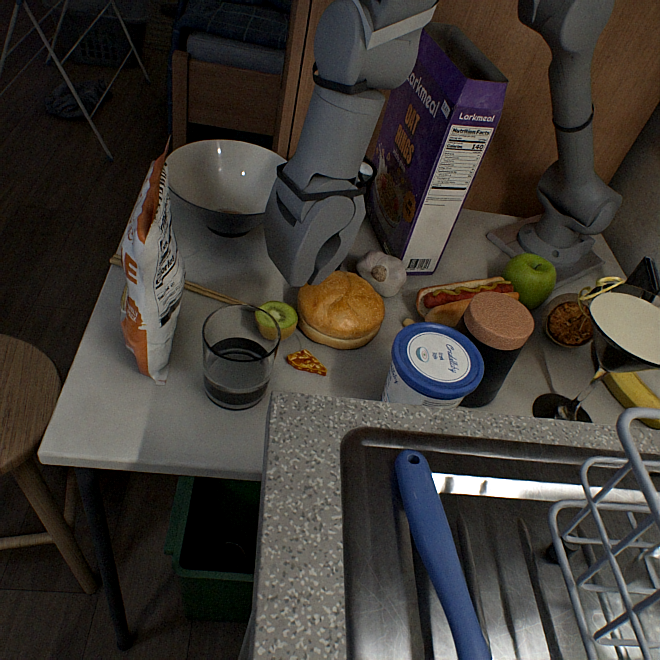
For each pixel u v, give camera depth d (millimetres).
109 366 627
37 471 912
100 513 680
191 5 1949
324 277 626
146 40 3011
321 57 487
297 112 919
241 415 614
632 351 551
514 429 452
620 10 816
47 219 1883
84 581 1098
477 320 611
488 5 809
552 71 637
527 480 417
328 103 498
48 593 1118
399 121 793
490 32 835
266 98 1973
